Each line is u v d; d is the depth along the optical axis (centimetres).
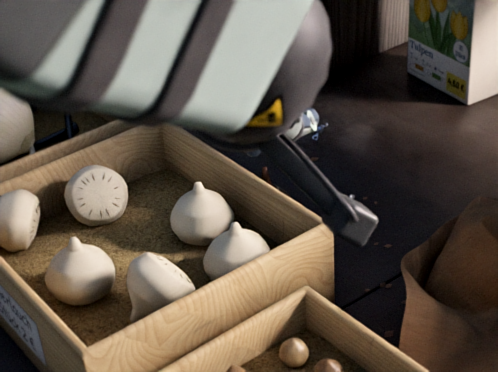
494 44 107.5
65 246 86.1
